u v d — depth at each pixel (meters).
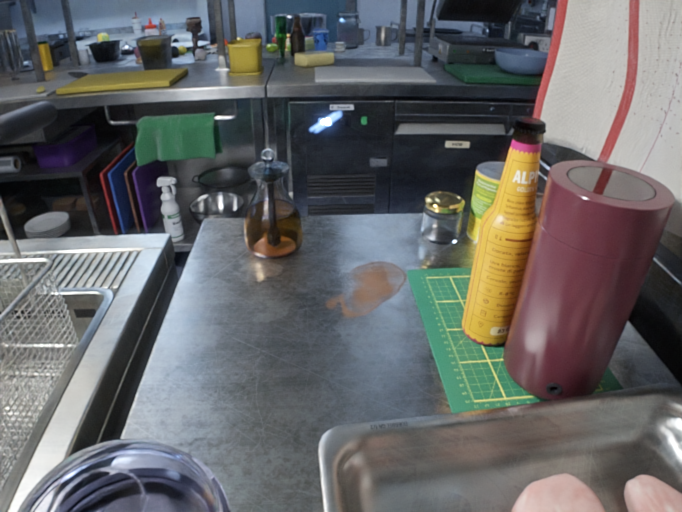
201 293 0.553
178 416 0.396
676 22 0.373
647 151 0.433
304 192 1.876
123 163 2.009
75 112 1.926
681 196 0.344
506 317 0.447
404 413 0.402
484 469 0.349
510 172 0.386
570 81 0.512
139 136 1.703
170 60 1.968
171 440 0.375
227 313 0.521
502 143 1.809
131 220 2.100
